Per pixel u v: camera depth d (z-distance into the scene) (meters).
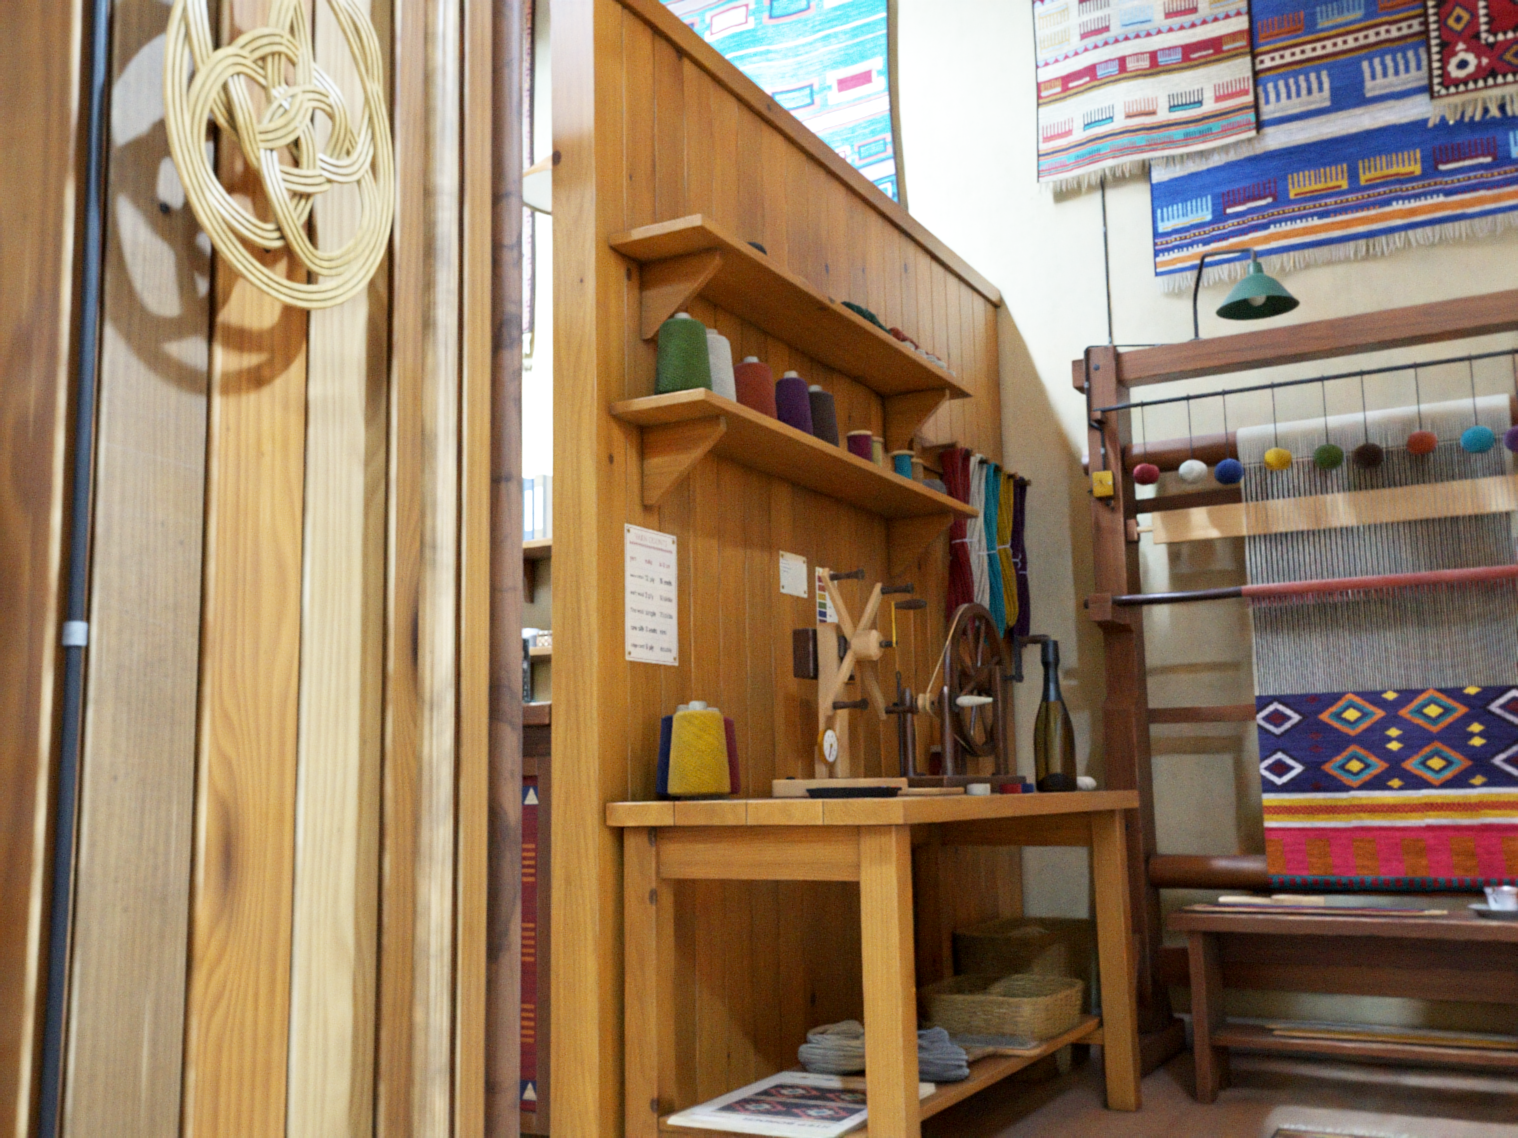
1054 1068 3.811
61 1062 0.926
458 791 1.273
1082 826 3.558
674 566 2.869
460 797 1.273
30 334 0.986
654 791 2.740
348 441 1.191
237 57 1.050
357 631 1.182
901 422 3.827
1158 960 4.040
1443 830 3.686
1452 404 3.805
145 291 1.031
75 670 0.943
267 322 1.124
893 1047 2.318
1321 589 3.832
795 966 3.166
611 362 2.737
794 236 3.473
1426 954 3.512
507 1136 1.198
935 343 4.234
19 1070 0.906
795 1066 2.936
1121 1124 3.291
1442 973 3.717
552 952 2.586
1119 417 4.188
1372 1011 3.999
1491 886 3.627
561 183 2.777
